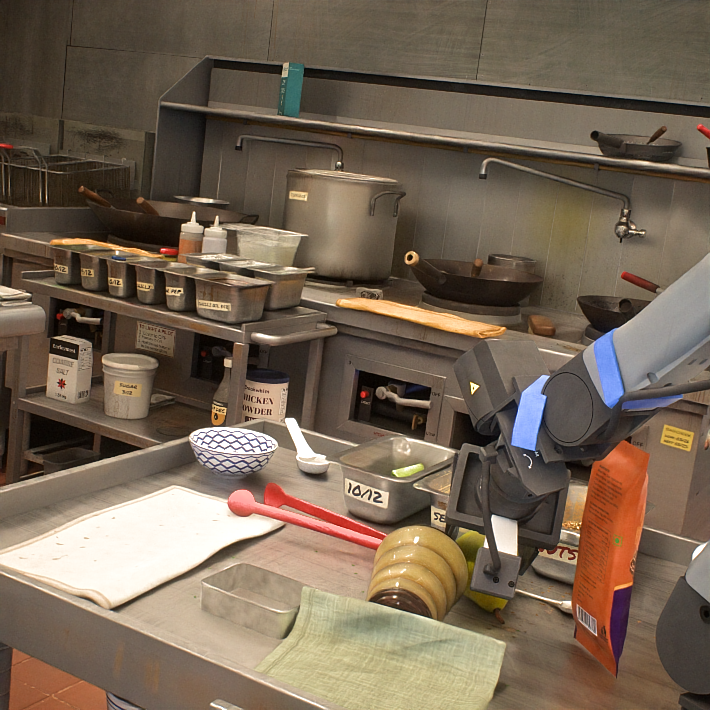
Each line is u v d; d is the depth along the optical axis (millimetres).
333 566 1118
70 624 902
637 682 950
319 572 1099
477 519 978
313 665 895
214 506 1219
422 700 861
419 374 2922
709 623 745
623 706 904
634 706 907
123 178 4138
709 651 746
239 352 2680
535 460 894
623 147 3253
